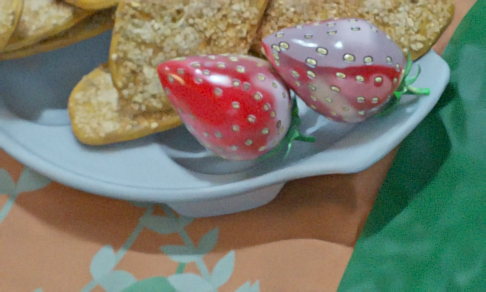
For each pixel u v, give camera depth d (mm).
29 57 406
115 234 377
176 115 378
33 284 365
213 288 366
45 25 383
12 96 396
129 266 370
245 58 361
